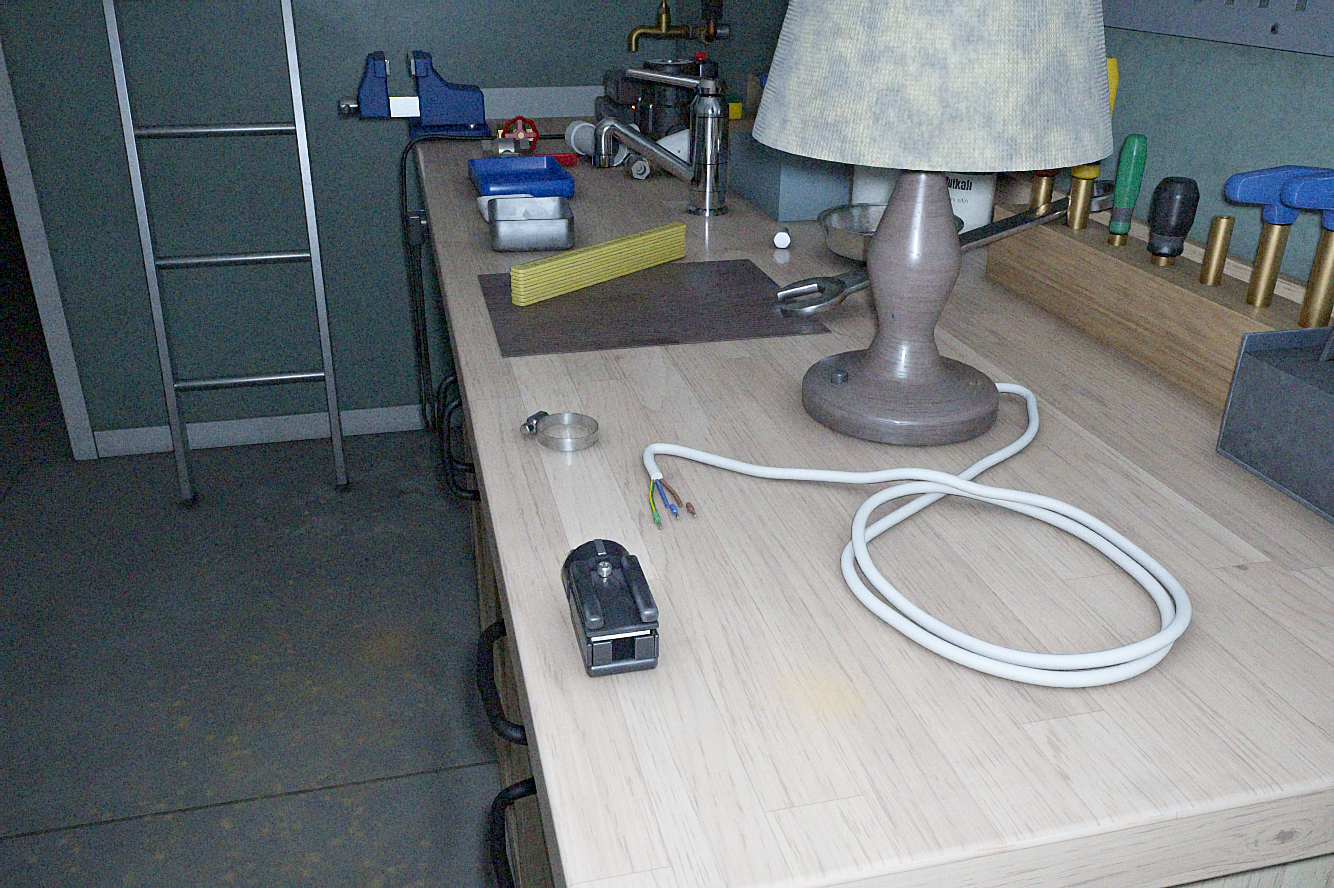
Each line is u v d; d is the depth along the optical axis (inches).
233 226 100.60
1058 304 38.76
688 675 19.98
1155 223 34.21
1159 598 22.01
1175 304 32.87
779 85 26.52
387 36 97.03
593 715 18.93
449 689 74.34
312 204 92.67
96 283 99.85
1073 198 38.70
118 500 98.38
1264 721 18.94
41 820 63.14
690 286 41.66
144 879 59.31
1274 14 32.81
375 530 93.88
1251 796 17.35
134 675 75.43
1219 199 36.88
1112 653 19.88
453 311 38.87
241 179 99.09
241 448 108.41
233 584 85.98
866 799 17.16
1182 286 32.67
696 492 26.49
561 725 18.69
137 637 79.46
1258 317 30.08
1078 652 20.72
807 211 51.37
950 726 18.75
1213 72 36.62
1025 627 21.45
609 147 50.41
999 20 23.49
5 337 136.98
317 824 63.05
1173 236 34.10
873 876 15.95
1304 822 17.88
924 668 20.23
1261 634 21.30
